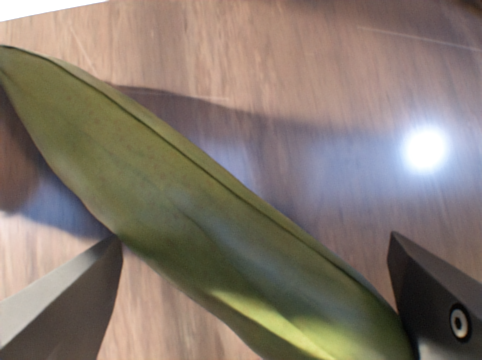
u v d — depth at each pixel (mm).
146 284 144
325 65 164
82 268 102
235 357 137
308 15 170
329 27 168
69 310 94
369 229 148
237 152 155
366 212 149
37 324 82
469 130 157
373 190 151
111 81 163
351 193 151
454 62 164
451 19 170
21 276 144
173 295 143
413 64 164
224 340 139
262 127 157
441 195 151
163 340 139
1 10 177
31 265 145
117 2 172
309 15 170
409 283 107
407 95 161
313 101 160
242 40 167
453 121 158
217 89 161
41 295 90
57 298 89
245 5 171
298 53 165
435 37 167
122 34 168
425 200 150
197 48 166
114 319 141
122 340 139
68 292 94
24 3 177
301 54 165
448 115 159
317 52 165
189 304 142
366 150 155
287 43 166
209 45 166
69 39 168
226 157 155
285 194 151
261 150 155
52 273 100
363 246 146
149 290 143
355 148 155
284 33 167
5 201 151
